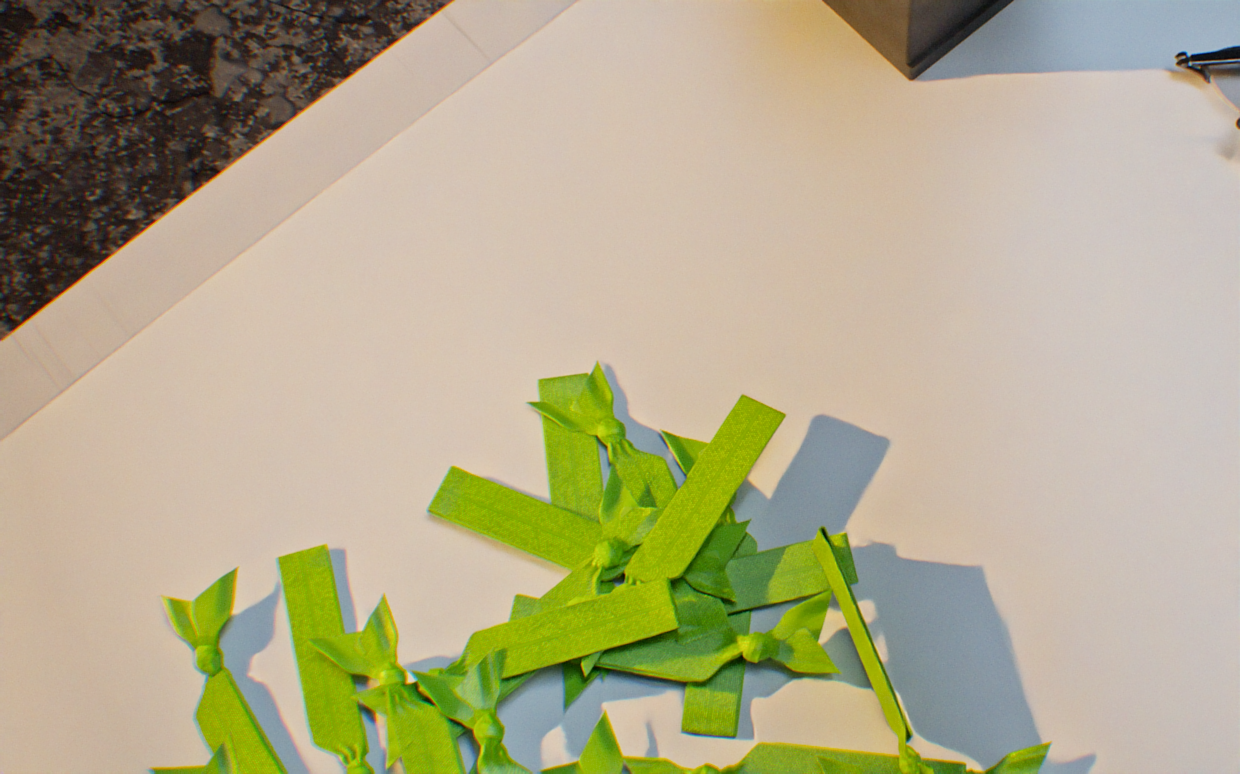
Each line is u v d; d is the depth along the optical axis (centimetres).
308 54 154.0
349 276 65.5
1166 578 61.8
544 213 66.7
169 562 61.2
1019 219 67.0
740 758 59.1
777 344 64.9
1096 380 64.6
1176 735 59.7
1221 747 59.6
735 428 62.1
